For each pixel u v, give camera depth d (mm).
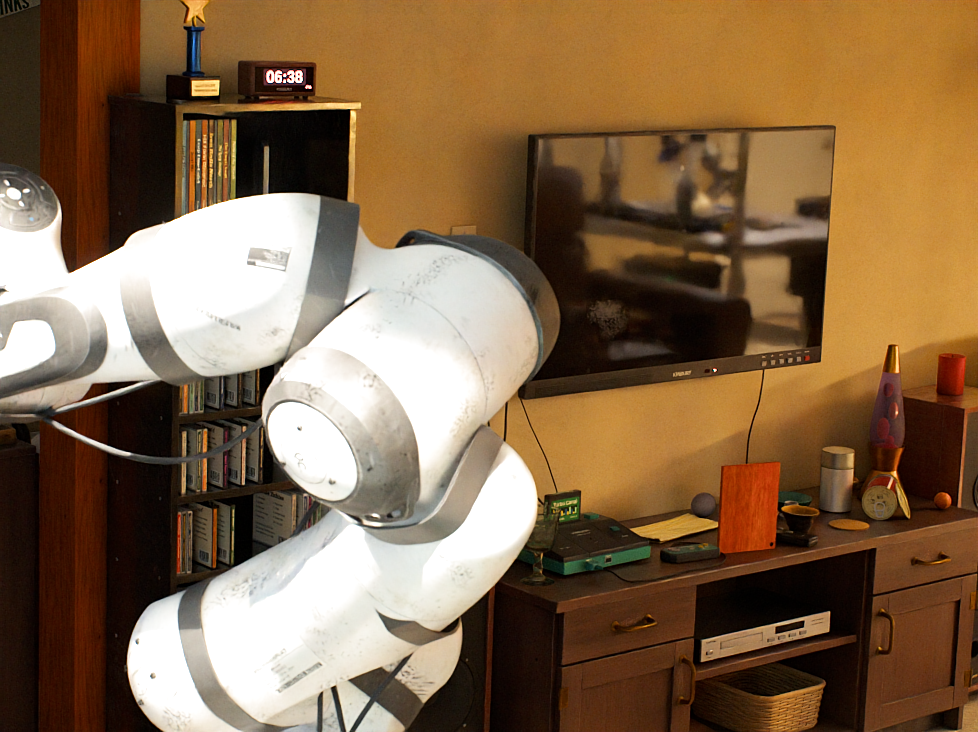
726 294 5543
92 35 4461
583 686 4908
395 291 1410
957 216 6257
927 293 6228
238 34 4691
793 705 5476
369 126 4940
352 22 4868
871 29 5913
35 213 1655
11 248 1645
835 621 5566
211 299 1438
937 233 6214
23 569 4766
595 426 5514
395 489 1373
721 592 5894
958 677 5749
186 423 4547
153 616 1604
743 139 5495
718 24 5560
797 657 5674
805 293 5724
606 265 5275
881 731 5690
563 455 5462
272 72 4557
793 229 5658
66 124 4504
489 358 1405
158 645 1587
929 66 6082
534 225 5116
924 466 5913
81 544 4631
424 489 1406
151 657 1588
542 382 5208
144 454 4520
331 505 1388
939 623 5677
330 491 1371
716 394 5764
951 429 5841
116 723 4698
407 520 1438
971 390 6052
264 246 1411
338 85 4871
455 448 1406
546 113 5255
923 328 6242
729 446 5825
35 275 1653
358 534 1480
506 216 5228
